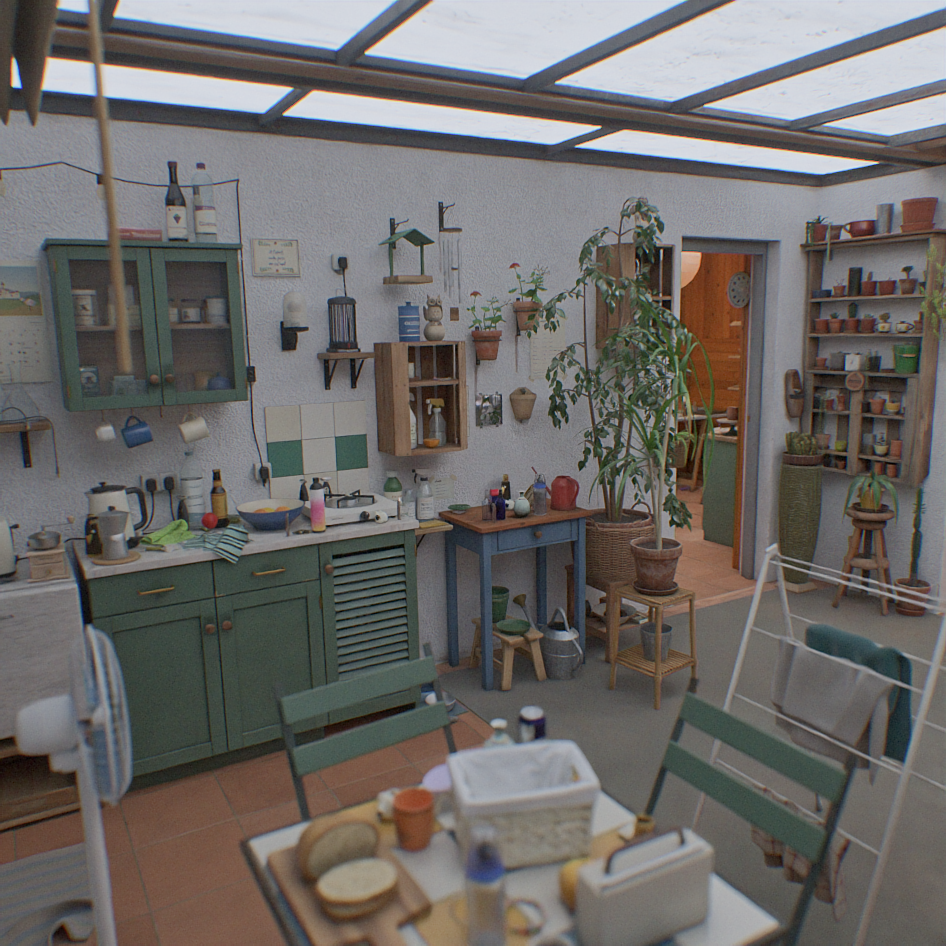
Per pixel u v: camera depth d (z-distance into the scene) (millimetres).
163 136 3058
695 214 4411
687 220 4390
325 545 3118
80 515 3107
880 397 4605
